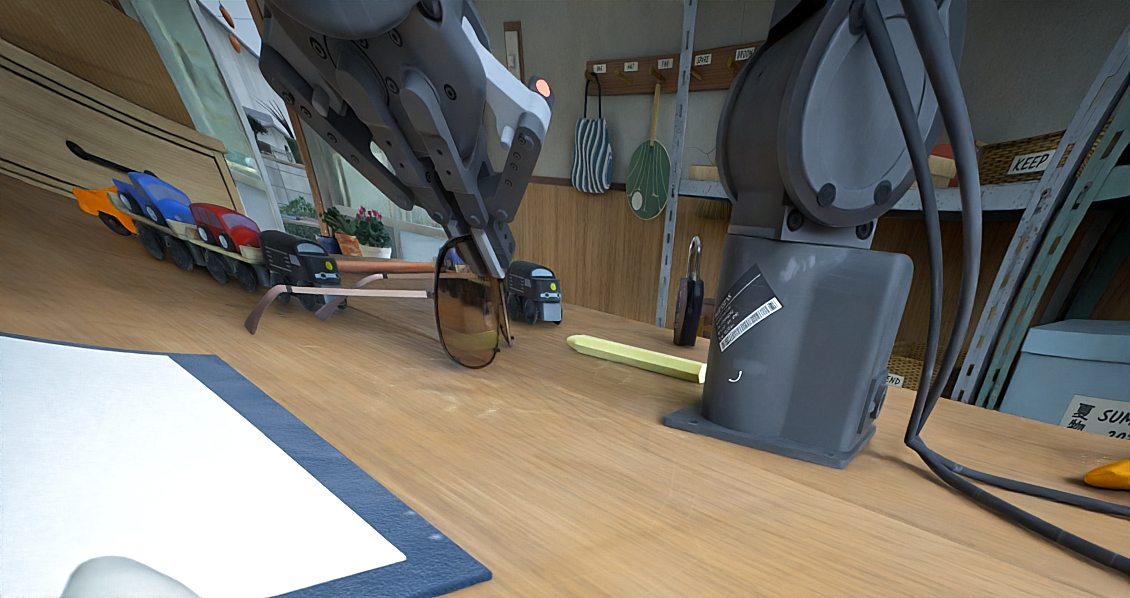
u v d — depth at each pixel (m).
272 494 0.188
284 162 5.791
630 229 2.166
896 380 1.339
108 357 0.283
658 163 1.956
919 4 0.203
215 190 1.723
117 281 0.438
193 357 0.310
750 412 0.292
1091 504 0.259
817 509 0.233
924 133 0.234
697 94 1.844
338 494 0.195
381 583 0.153
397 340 0.417
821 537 0.211
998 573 0.200
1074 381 1.109
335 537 0.169
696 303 0.483
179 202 0.524
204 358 0.311
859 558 0.200
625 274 2.248
